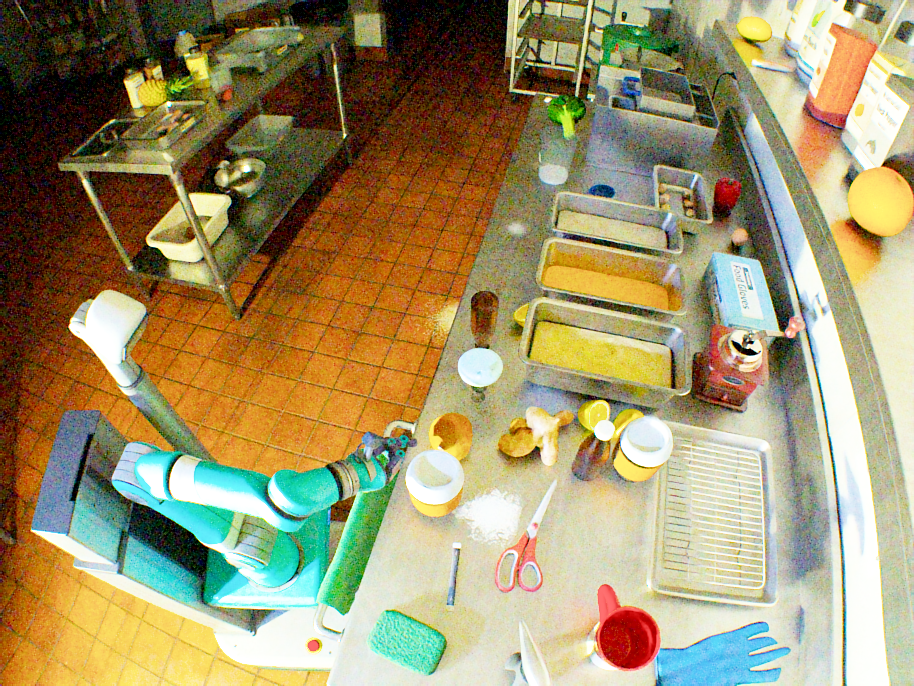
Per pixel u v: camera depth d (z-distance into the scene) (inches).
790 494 33.00
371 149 128.27
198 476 25.76
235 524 34.20
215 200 90.16
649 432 31.50
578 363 38.35
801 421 34.72
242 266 86.13
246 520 35.52
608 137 57.24
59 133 150.95
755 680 24.75
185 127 65.19
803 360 36.29
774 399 38.36
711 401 37.85
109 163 62.42
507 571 30.15
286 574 39.09
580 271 45.53
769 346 40.75
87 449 30.72
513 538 31.52
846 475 28.56
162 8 166.61
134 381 29.09
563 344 39.36
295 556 40.21
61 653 50.35
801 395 35.56
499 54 176.11
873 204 15.98
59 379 80.10
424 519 32.26
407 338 87.56
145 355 84.21
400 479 34.03
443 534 31.64
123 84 176.16
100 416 28.57
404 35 191.03
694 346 41.83
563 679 25.92
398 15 212.12
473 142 130.87
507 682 25.87
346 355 85.02
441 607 28.68
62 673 48.68
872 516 24.30
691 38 100.08
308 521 43.78
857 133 21.25
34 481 66.71
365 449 28.82
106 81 182.88
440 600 28.95
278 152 110.40
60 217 113.55
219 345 85.96
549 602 28.90
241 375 81.96
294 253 101.56
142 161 61.85
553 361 38.24
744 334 35.21
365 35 163.38
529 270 47.38
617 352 38.63
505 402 38.11
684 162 56.89
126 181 122.53
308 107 145.97
